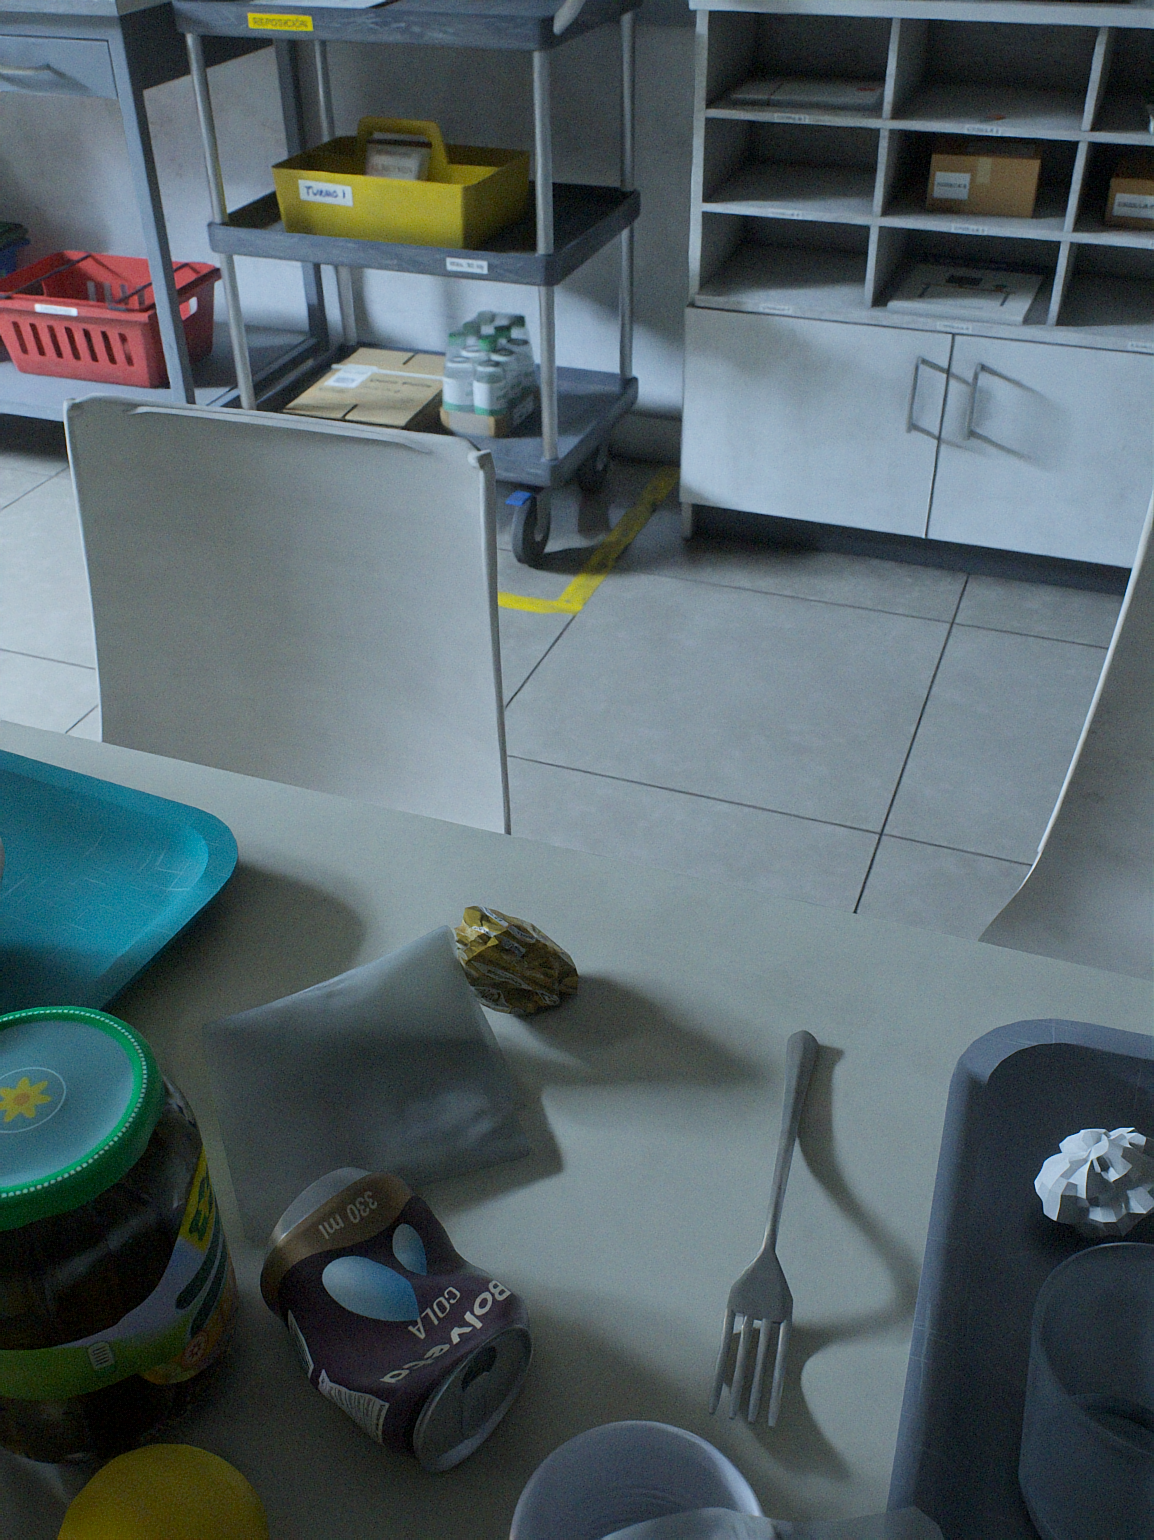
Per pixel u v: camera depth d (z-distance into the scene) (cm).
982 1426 51.1
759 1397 52.3
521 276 231.9
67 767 85.6
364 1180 55.3
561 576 259.0
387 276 298.5
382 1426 47.9
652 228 273.2
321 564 117.0
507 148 253.1
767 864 193.2
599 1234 58.5
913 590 252.6
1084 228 219.8
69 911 74.5
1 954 72.0
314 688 123.7
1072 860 123.7
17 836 79.7
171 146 300.0
